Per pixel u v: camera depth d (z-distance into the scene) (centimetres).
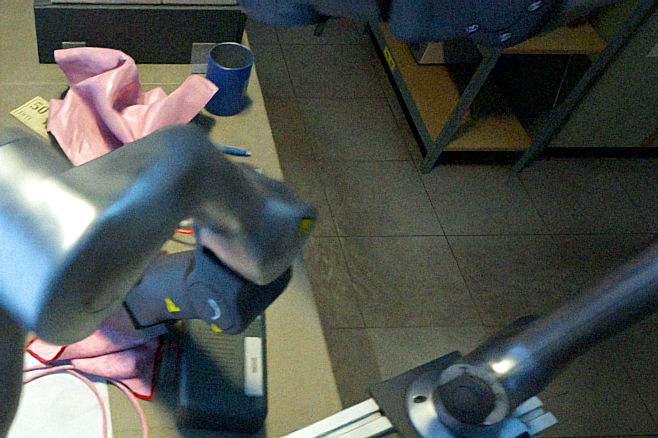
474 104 231.5
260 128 96.0
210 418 63.6
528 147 219.0
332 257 203.9
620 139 224.2
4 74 101.4
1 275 21.7
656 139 224.9
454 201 220.1
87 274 21.2
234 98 94.5
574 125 217.7
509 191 223.8
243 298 44.5
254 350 65.4
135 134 87.5
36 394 69.5
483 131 223.0
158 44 101.1
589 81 205.9
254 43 269.6
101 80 84.7
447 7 42.0
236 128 95.9
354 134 238.4
